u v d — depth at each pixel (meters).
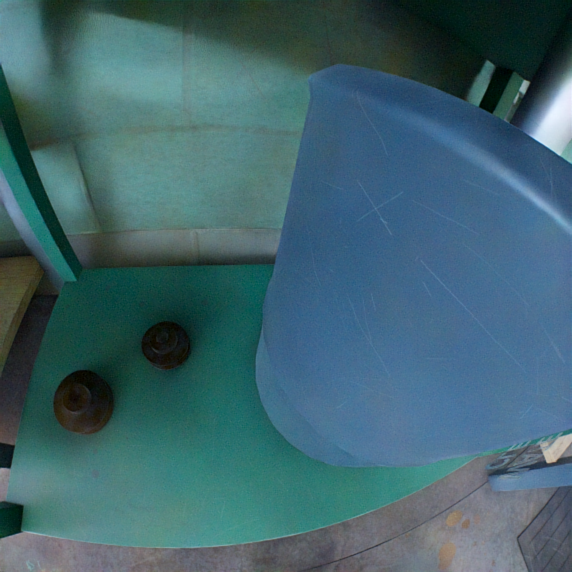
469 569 0.238
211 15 0.201
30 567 0.160
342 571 0.259
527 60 0.143
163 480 0.227
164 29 0.202
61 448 0.214
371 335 0.092
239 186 0.417
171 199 0.410
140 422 0.268
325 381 0.136
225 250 0.530
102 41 0.189
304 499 0.238
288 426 0.242
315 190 0.103
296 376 0.171
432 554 0.270
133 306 0.379
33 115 0.224
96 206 0.381
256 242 0.528
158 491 0.217
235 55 0.249
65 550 0.200
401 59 0.264
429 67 0.271
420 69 0.275
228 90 0.287
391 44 0.247
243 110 0.315
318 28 0.230
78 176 0.327
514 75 0.196
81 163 0.312
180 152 0.347
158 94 0.269
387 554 0.279
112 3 0.156
